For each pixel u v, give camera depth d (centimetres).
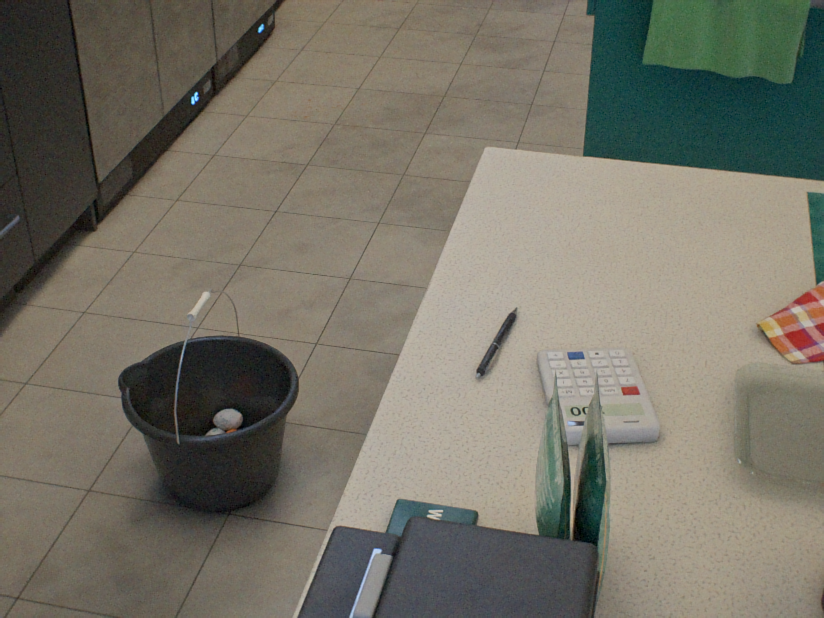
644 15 266.6
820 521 106.0
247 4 418.3
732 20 254.7
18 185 283.1
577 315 133.4
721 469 111.8
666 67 272.0
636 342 129.1
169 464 227.3
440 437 115.7
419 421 117.8
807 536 104.4
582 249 145.5
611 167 163.9
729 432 116.4
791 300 136.1
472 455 113.5
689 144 280.8
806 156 275.9
